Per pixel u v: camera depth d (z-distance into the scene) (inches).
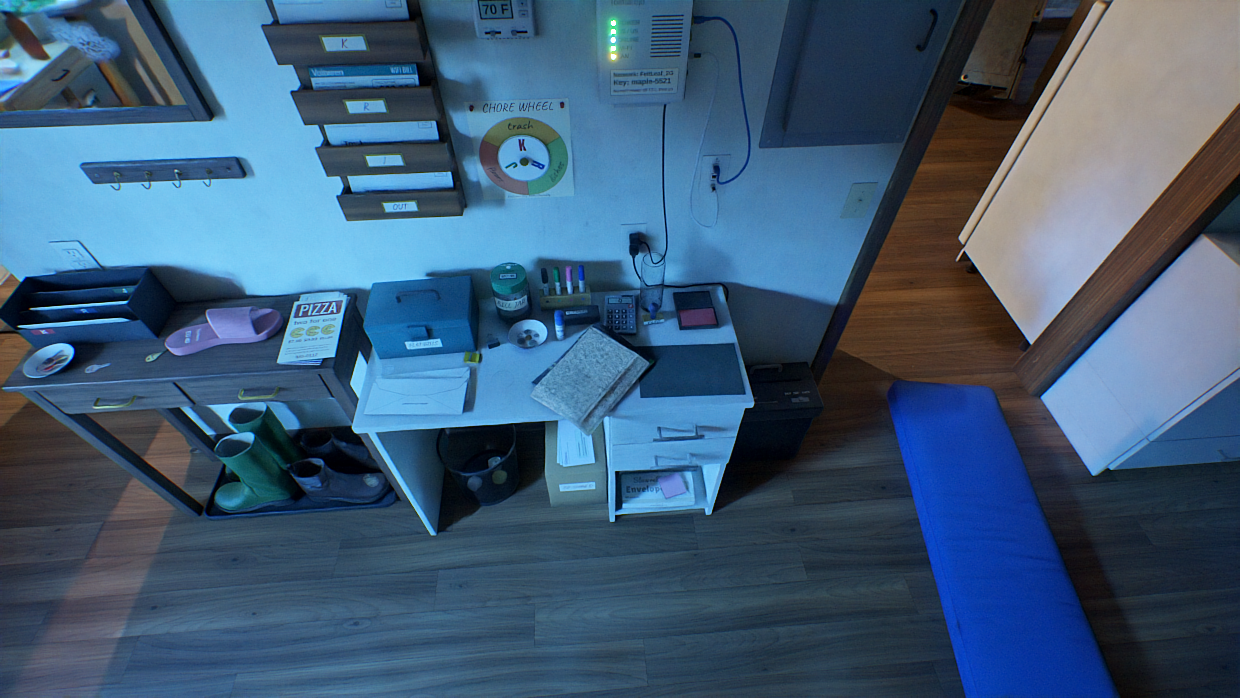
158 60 45.08
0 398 92.88
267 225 58.07
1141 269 74.06
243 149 51.72
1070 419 88.26
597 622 71.68
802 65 48.31
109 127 49.26
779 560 76.71
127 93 46.79
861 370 97.30
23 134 49.13
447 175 54.44
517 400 57.55
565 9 45.06
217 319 57.68
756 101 52.13
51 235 56.95
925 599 73.60
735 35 45.92
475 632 70.88
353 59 43.93
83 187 53.30
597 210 59.89
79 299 59.29
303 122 47.36
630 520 80.18
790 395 76.63
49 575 75.05
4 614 71.98
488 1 43.30
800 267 68.52
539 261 64.56
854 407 92.47
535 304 66.11
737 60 47.43
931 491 79.59
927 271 113.15
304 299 63.25
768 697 66.58
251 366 57.68
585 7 45.06
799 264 68.13
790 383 77.90
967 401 88.93
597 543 78.08
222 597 73.39
